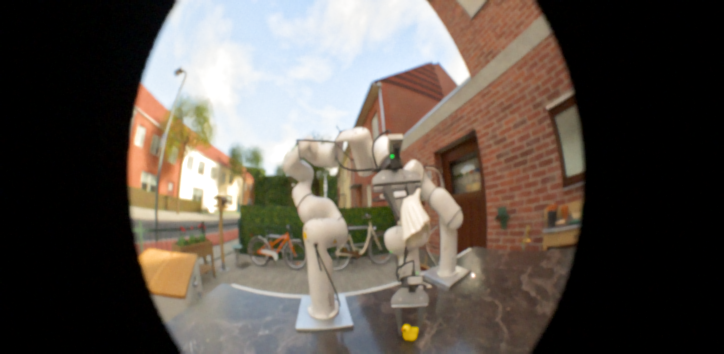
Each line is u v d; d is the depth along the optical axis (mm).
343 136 448
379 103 5533
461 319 262
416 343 244
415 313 376
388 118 5046
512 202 1007
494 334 132
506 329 114
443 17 1749
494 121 1265
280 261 3046
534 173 699
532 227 665
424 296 328
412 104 5540
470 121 1701
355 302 497
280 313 366
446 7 1574
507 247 983
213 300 254
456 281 473
